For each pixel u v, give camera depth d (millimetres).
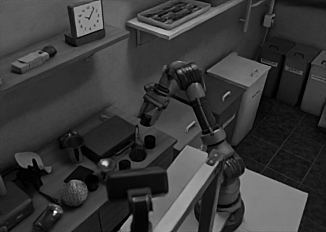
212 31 2321
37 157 1386
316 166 2428
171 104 2054
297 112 2964
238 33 2686
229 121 2199
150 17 1595
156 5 1726
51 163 1378
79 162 1372
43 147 1456
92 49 1209
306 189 2253
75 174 1325
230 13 2436
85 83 1532
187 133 1830
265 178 1294
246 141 2645
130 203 453
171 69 1136
